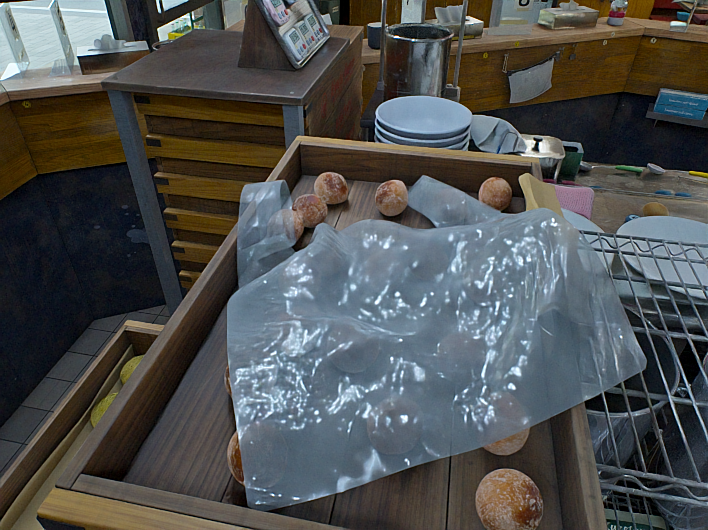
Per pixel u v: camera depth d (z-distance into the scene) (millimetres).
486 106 2515
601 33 2490
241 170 1151
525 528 355
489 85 2452
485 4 5594
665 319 965
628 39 2581
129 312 2516
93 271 2324
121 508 342
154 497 348
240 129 1090
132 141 1054
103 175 2095
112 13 3149
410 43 1237
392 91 1331
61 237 2182
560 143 1538
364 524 386
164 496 349
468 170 761
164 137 1121
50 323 2188
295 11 1110
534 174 717
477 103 2487
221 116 1059
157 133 1138
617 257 1093
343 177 737
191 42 1200
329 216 724
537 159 754
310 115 1056
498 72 2428
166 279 1275
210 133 1110
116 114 1024
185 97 1050
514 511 353
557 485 412
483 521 367
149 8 3292
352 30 1443
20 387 2068
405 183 794
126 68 1045
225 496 402
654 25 2591
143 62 1077
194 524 334
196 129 1111
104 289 2395
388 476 417
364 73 2201
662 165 2894
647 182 1716
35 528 888
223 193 1175
